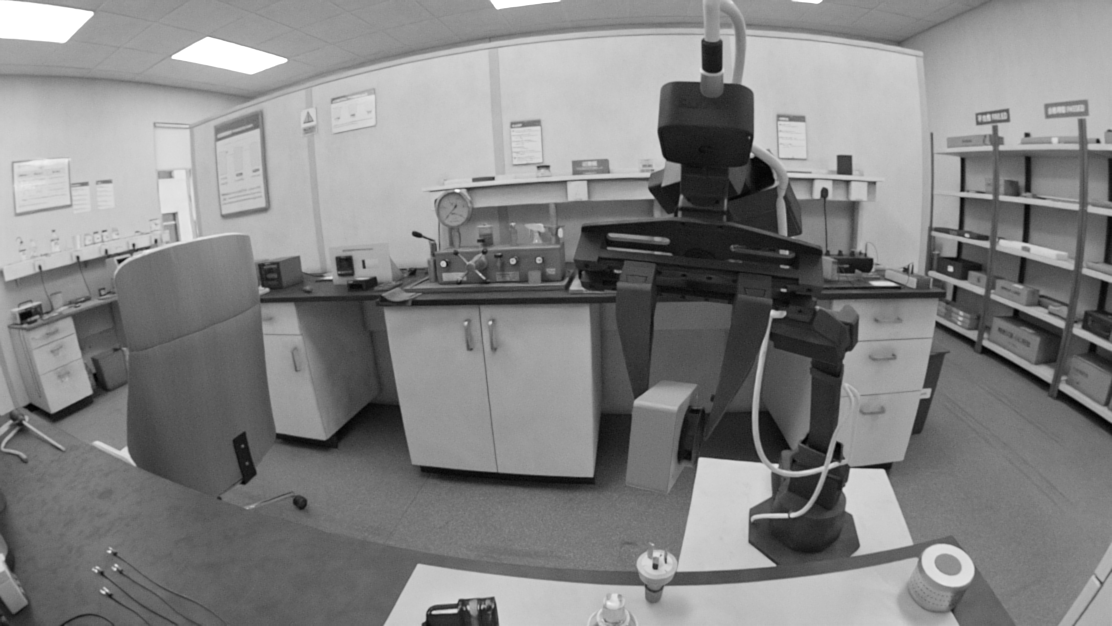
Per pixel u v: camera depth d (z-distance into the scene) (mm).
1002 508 1094
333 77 2178
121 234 3270
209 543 445
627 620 352
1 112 1667
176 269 897
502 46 2010
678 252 272
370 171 2289
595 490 1764
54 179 2390
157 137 3621
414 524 1584
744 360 215
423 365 1709
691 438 201
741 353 217
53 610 240
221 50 3192
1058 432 1351
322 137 2284
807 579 375
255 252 2552
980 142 2396
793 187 1777
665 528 1496
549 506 1681
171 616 314
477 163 2188
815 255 233
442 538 1509
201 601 348
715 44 162
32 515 376
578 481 1811
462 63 2066
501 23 3960
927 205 1823
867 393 1441
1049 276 1977
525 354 1625
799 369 1698
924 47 3126
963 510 1180
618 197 1925
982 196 2381
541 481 1841
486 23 3925
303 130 2286
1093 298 1518
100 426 2135
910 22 2951
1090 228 1509
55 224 2470
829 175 1694
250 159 2376
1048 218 1940
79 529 393
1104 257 1388
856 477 757
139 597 322
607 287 290
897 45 3559
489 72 2059
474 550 1448
